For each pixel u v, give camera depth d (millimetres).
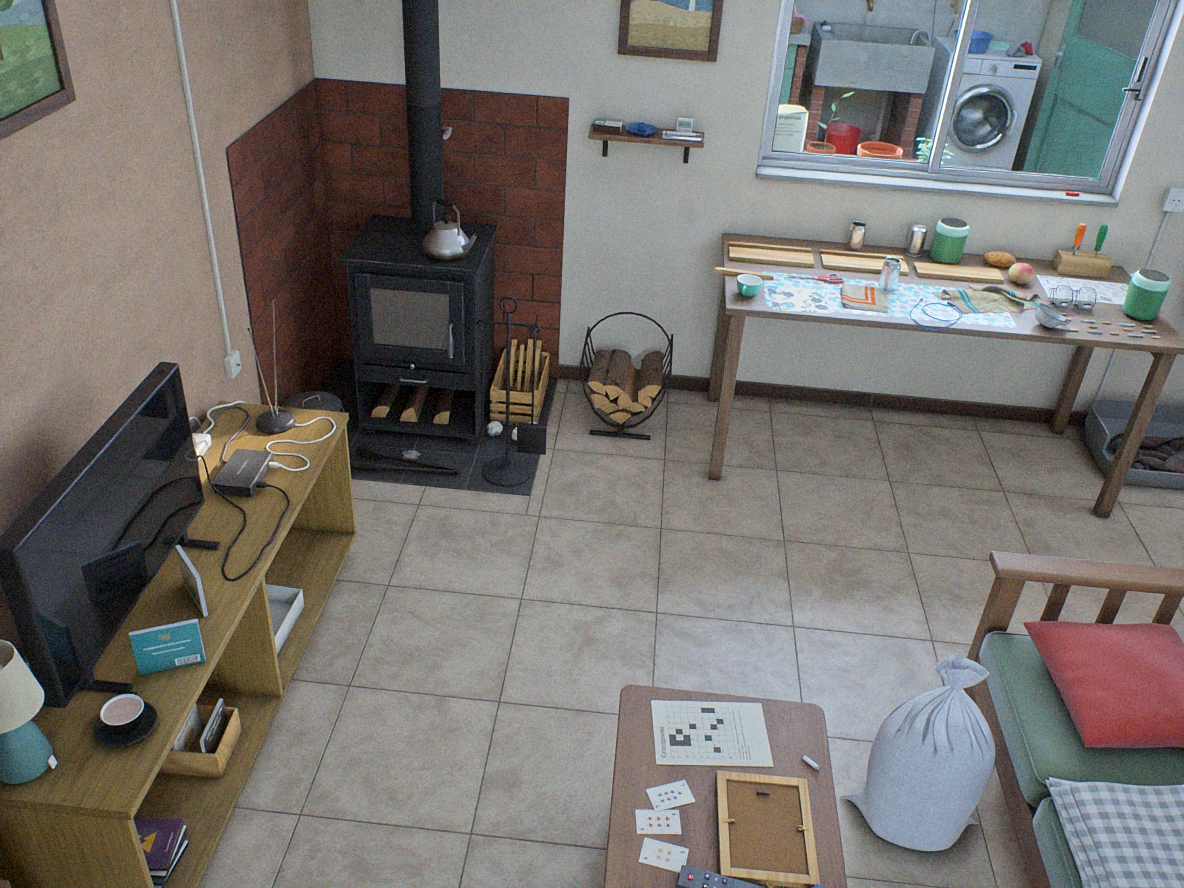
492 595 3411
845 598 3491
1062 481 4154
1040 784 2382
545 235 4259
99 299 2587
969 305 3712
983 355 4383
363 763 2818
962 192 3990
